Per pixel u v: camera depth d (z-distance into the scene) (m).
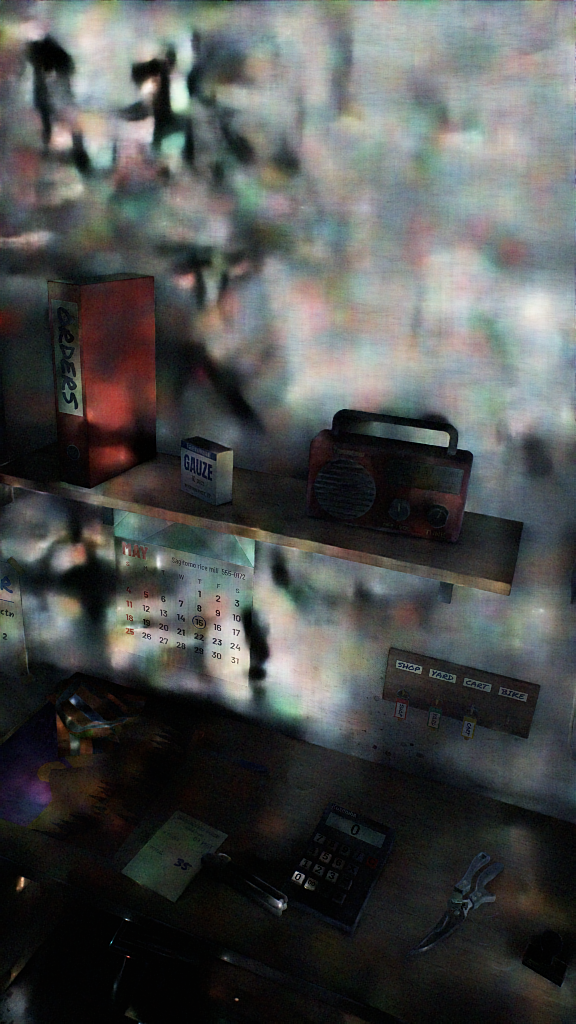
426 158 1.007
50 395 1.377
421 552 1.017
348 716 1.399
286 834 1.240
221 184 1.120
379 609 1.290
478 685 1.260
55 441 1.412
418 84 0.978
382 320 1.107
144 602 1.477
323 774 1.374
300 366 1.180
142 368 1.214
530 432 1.089
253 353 1.201
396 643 1.303
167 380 1.276
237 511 1.108
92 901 1.118
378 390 1.148
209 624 1.437
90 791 1.300
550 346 1.036
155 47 1.082
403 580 1.253
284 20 1.008
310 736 1.450
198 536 1.371
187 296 1.206
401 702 1.306
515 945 1.079
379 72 0.989
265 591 1.363
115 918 1.904
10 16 1.142
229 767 1.376
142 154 1.147
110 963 1.813
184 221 1.162
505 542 1.065
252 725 1.489
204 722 1.488
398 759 1.393
